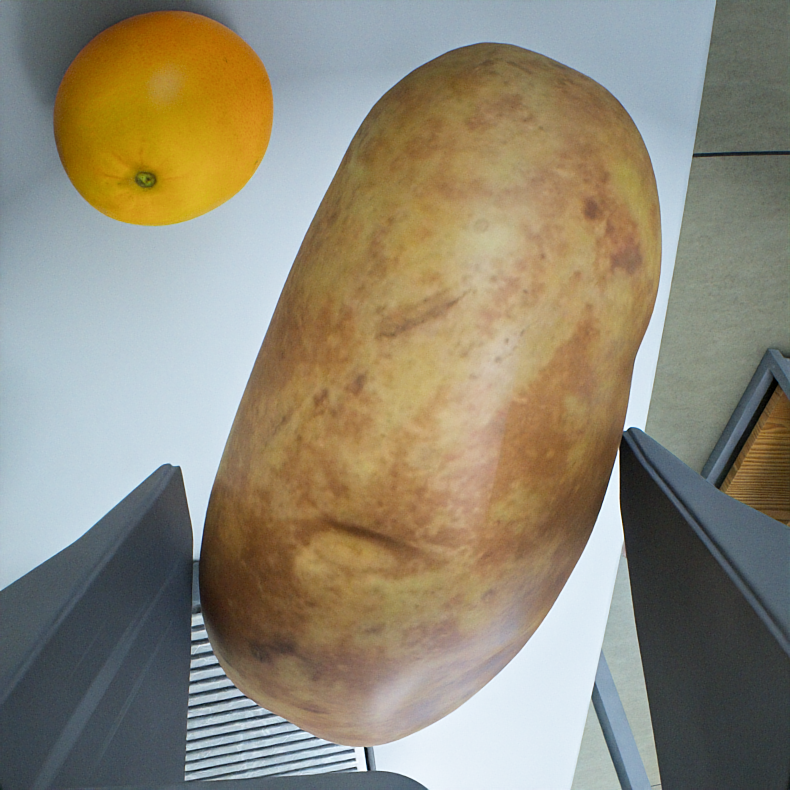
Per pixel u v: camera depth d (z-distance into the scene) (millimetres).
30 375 376
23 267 334
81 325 362
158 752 129
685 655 116
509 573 124
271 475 117
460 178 98
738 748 100
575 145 100
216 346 385
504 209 99
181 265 350
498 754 722
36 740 94
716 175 1303
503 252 100
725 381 1666
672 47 305
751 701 94
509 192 98
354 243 103
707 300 1505
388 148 102
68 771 101
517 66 101
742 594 93
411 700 142
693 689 114
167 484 135
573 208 100
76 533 456
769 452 1747
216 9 269
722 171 1298
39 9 255
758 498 1855
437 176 99
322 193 336
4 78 272
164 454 428
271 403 116
